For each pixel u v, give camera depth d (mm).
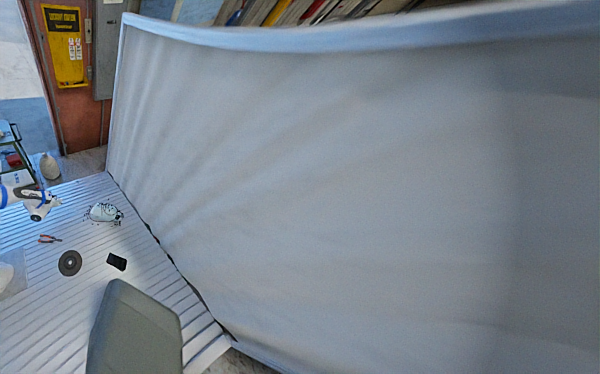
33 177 2036
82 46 1787
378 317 438
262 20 2803
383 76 329
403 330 425
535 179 304
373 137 343
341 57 351
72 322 790
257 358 697
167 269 958
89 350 539
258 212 494
